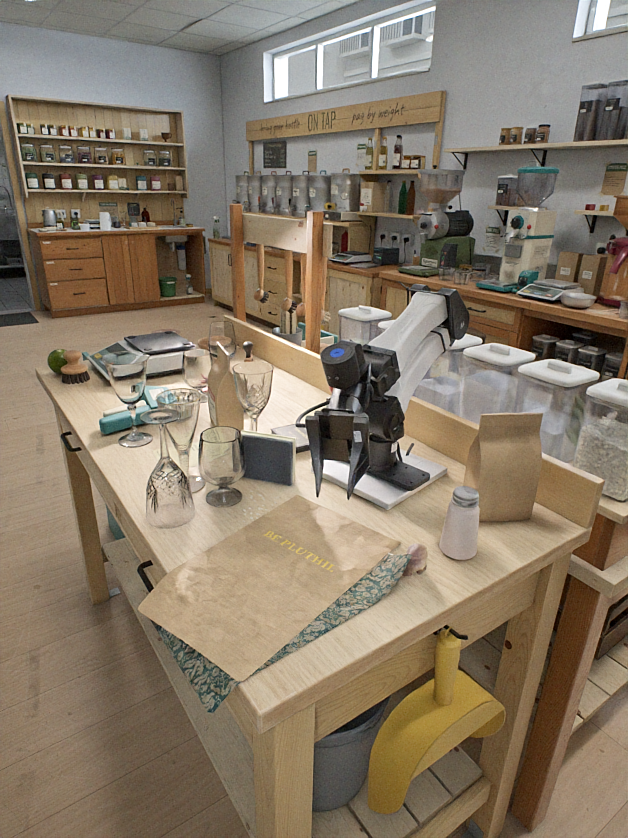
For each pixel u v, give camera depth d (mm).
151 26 5306
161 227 6587
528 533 899
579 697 1138
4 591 1998
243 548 842
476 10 3609
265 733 666
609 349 3335
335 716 738
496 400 1118
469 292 3276
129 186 6362
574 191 3322
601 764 1441
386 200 4564
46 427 3322
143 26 5308
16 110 5524
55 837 1255
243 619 705
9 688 1618
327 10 4699
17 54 5392
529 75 3404
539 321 3152
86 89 5815
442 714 812
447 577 793
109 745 1462
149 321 5882
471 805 1157
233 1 4519
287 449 996
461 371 1316
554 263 3526
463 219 3708
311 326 1577
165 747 1460
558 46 3222
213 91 6549
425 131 4169
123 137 6067
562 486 934
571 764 1439
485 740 1170
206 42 5865
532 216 3106
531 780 1241
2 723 1514
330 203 4863
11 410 3553
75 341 5097
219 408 1185
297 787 709
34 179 5679
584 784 1392
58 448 3066
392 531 896
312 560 818
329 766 1020
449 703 826
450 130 3978
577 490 911
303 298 1714
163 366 1556
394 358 939
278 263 5187
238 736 1251
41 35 5448
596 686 1312
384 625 704
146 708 1566
